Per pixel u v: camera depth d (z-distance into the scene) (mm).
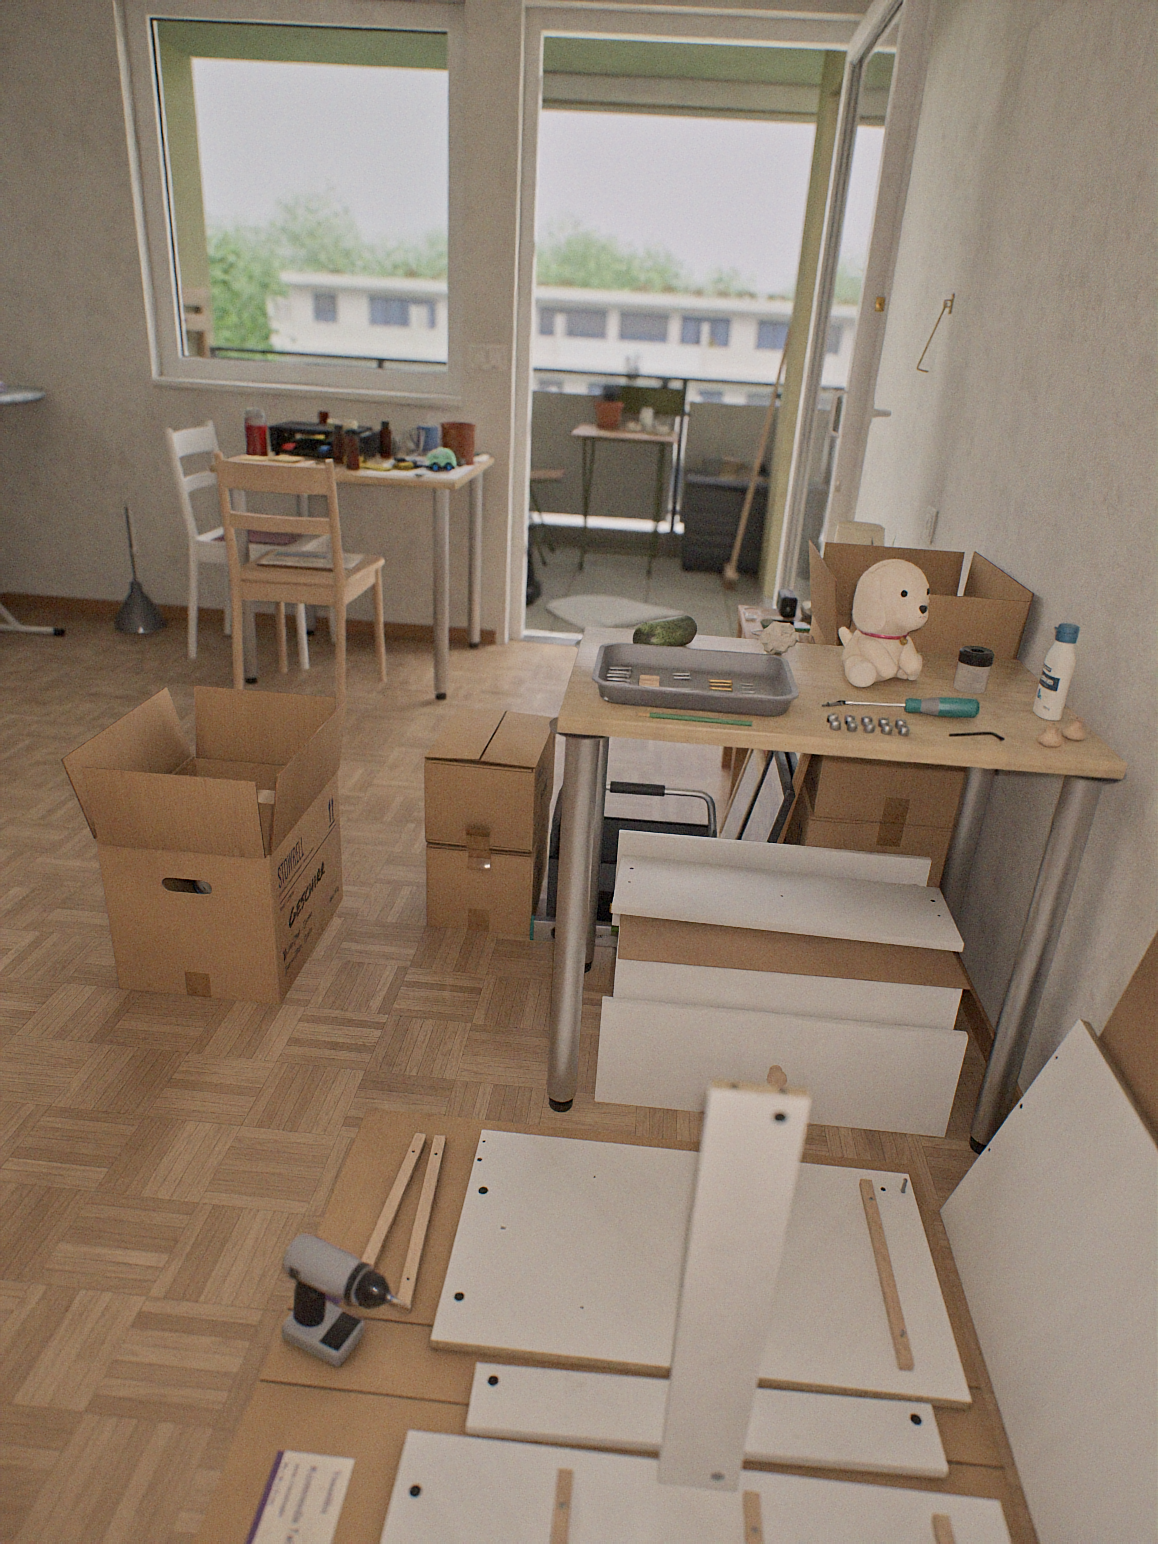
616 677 1576
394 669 3832
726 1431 1110
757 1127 939
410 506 4013
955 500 2451
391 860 2485
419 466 3433
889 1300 1378
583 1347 1304
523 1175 1561
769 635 1744
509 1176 1558
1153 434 1481
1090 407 1710
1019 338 2093
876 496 3359
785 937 1722
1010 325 2157
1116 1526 1045
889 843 2063
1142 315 1548
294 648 3999
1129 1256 1162
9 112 3577
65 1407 1217
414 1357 1295
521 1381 1257
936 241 2851
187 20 3511
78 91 3534
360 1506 1129
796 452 3787
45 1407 1215
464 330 3740
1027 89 2178
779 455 5072
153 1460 1167
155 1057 1789
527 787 2067
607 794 2911
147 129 3634
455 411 3857
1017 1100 1738
